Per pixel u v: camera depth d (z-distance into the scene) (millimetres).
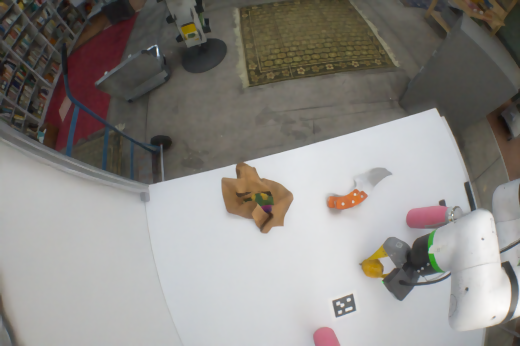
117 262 336
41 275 100
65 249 192
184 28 1434
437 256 252
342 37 2030
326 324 423
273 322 432
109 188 415
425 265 274
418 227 480
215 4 2378
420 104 1474
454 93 1107
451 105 1193
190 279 483
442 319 360
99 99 1803
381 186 593
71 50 2447
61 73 2168
